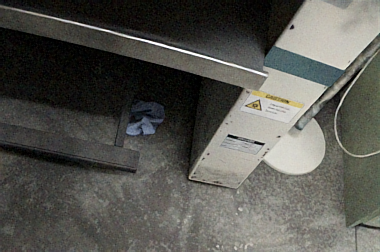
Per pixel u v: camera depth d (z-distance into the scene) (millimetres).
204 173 1270
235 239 1361
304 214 1518
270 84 918
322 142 1643
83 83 1274
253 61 825
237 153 1174
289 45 813
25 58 1196
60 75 1242
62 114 1209
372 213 1463
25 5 627
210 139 1119
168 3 760
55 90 1219
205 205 1350
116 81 1335
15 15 591
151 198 1270
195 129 1337
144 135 1325
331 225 1558
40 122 1166
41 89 1196
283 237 1448
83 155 1048
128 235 1199
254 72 776
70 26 632
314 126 1647
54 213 1110
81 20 636
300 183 1555
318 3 720
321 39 801
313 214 1537
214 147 1141
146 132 1309
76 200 1154
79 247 1117
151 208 1260
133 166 1108
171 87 1430
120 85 1338
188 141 1395
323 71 883
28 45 1213
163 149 1342
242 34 825
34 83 1190
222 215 1367
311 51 830
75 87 1256
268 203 1464
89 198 1175
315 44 813
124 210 1217
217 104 1130
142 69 1397
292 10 758
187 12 776
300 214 1511
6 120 1113
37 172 1119
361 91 1657
